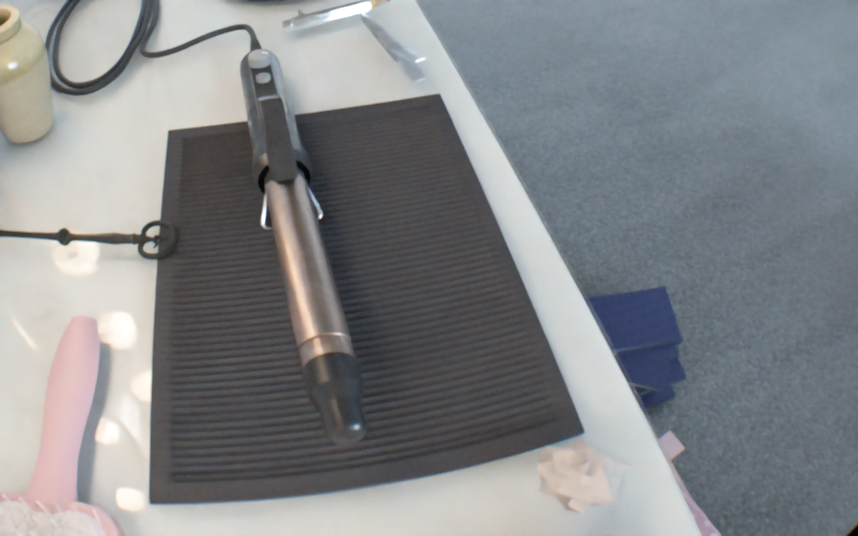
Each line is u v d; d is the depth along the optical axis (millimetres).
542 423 257
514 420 261
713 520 637
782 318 943
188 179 437
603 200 1329
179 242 384
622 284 1120
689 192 1300
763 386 829
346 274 357
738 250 1123
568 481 209
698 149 1416
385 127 474
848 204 1138
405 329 319
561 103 1648
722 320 985
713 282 1070
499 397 274
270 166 372
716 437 773
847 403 723
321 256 315
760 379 844
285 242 325
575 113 1606
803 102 1490
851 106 1429
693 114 1533
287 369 301
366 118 482
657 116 1549
